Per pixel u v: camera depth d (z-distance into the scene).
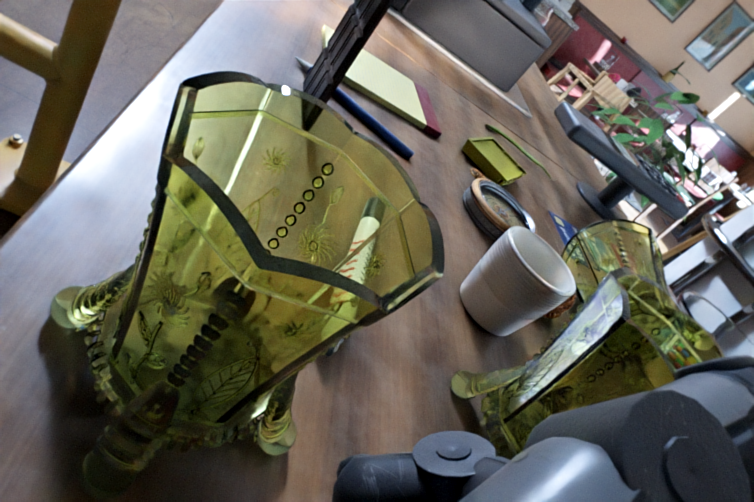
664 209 0.804
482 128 0.747
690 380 0.074
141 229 0.265
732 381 0.072
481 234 0.506
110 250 0.246
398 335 0.330
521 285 0.363
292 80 0.483
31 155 1.281
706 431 0.062
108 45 1.987
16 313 0.202
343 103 0.512
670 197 0.791
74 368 0.201
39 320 0.206
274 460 0.225
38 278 0.217
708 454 0.060
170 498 0.191
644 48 5.766
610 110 2.942
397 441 0.273
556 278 0.402
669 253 3.543
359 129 0.499
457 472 0.094
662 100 3.019
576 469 0.057
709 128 6.224
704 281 1.189
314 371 0.271
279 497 0.216
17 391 0.185
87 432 0.189
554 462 0.058
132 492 0.185
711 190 4.994
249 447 0.222
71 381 0.198
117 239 0.252
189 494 0.196
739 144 6.422
